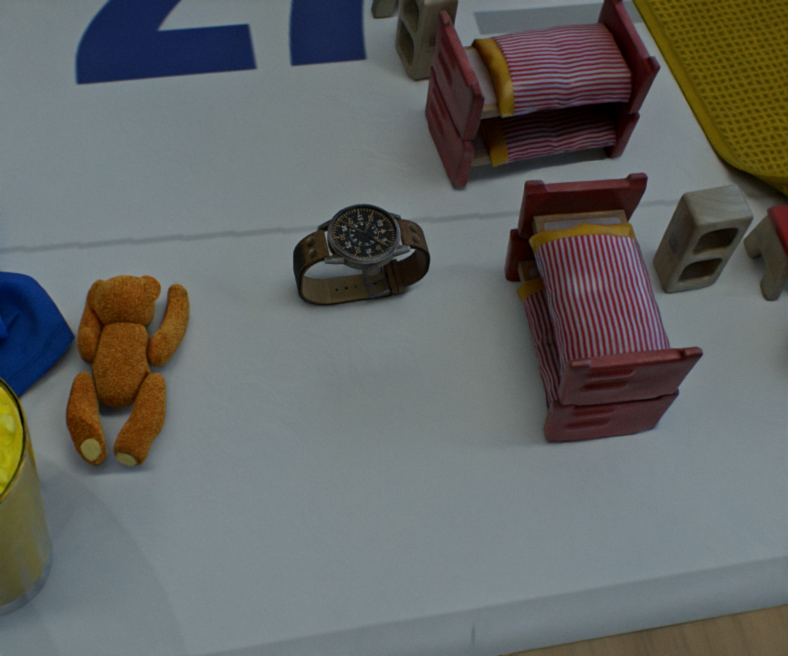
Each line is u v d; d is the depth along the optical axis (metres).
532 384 0.684
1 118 0.756
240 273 0.709
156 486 0.632
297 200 0.741
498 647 0.601
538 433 0.668
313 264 0.658
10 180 0.731
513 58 0.705
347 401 0.669
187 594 0.602
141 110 0.769
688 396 0.688
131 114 0.767
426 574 0.618
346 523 0.629
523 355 0.694
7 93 0.768
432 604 0.610
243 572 0.611
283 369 0.676
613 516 0.644
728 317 0.720
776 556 0.639
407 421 0.665
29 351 0.659
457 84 0.699
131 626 0.591
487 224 0.743
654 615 0.616
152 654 0.585
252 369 0.675
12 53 0.786
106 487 0.630
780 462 0.670
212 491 0.633
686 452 0.669
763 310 0.725
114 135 0.756
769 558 0.639
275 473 0.642
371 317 0.700
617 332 0.611
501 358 0.692
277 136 0.767
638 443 0.669
